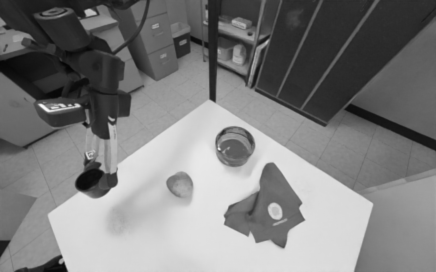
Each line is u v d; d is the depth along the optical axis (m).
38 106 0.215
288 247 0.395
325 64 1.219
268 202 0.437
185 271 0.368
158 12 1.563
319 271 0.367
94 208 0.452
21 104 1.223
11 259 0.954
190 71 2.189
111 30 1.376
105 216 0.439
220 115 0.673
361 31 0.979
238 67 2.027
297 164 0.532
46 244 0.998
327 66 1.218
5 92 1.125
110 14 1.761
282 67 1.473
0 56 1.008
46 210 1.119
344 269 0.369
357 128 1.558
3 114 1.181
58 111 0.217
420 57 1.143
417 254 0.572
